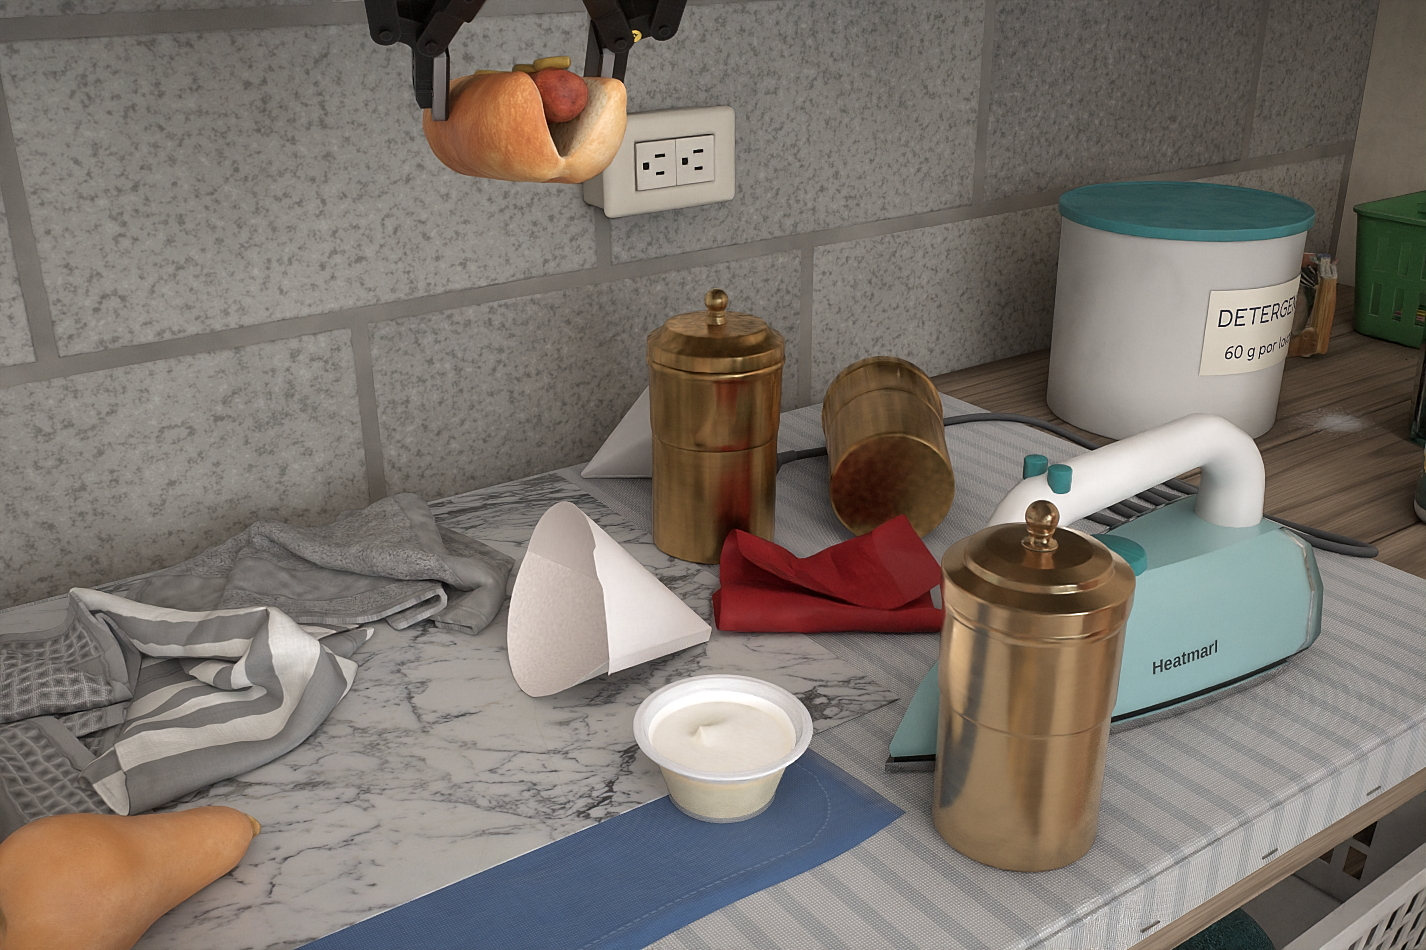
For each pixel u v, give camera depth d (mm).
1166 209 1123
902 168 1198
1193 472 1072
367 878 611
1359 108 1569
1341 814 704
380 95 913
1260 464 764
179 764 662
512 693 754
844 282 1203
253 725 715
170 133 845
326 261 928
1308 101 1507
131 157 837
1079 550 586
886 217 1206
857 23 1120
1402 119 1535
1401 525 979
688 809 650
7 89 788
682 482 881
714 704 685
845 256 1194
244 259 896
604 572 710
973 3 1184
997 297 1322
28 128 800
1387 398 1227
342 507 994
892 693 751
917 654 793
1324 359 1333
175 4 824
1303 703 741
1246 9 1397
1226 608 733
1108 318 1107
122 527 907
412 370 991
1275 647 758
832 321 1210
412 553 838
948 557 603
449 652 796
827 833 640
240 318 907
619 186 984
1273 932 1364
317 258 924
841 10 1107
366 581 858
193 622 741
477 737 714
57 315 842
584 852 628
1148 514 789
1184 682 728
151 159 844
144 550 920
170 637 744
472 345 1012
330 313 943
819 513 977
